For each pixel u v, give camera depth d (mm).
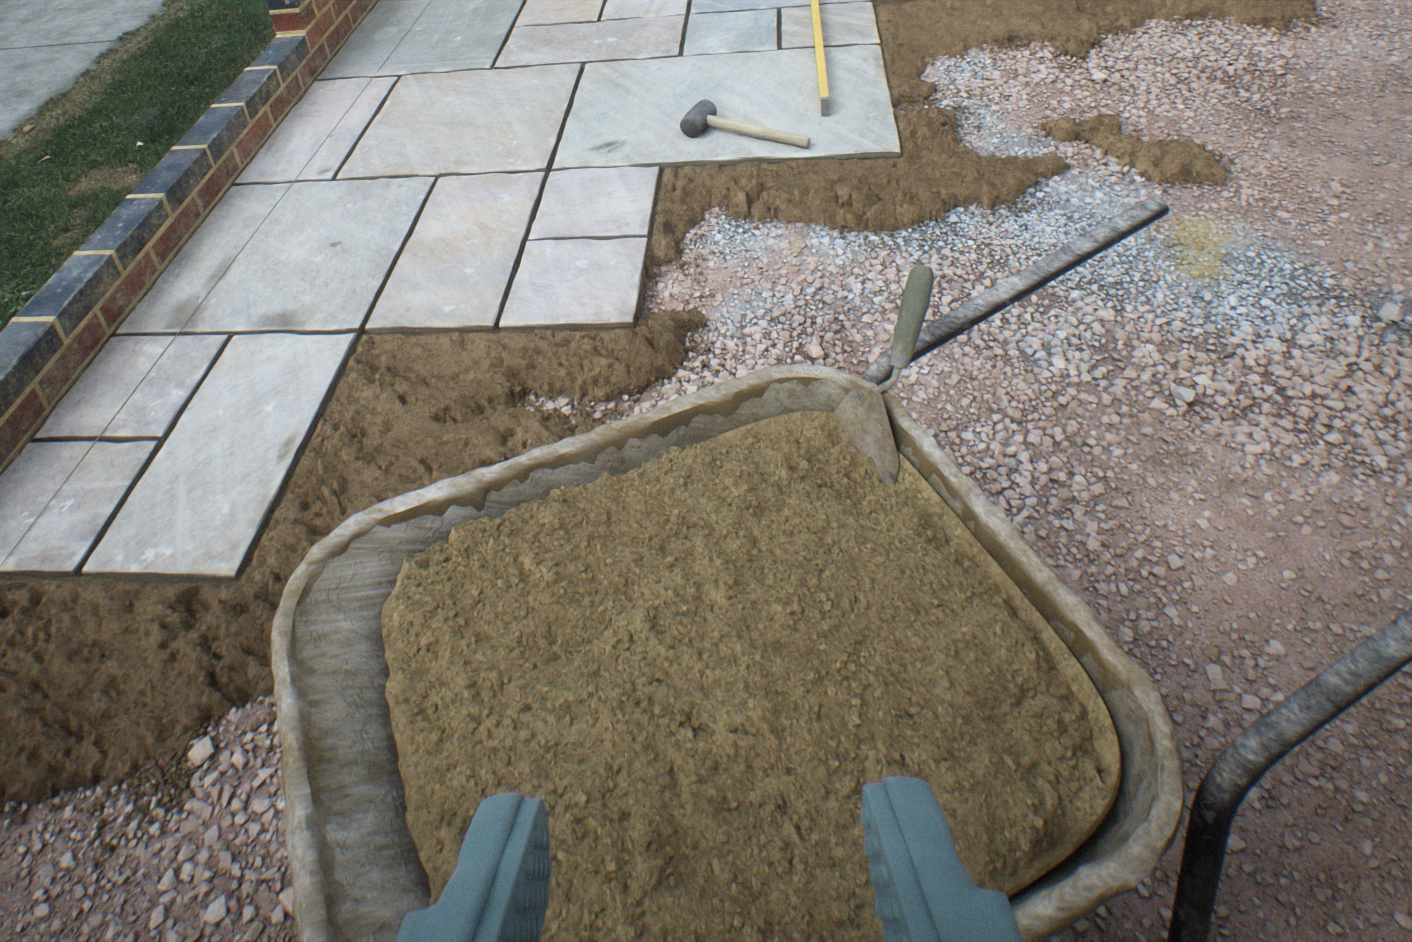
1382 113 2533
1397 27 2868
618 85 3087
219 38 3853
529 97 3094
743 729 930
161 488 1938
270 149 3037
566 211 2548
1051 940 1206
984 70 2978
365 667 1092
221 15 4076
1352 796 1292
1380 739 1343
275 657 1061
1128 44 2992
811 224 2455
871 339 2102
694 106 2787
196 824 1456
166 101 3408
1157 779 892
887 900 149
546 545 1132
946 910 136
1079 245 1441
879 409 1284
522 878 157
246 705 1598
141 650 1671
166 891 1386
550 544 1130
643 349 2092
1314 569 1553
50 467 2024
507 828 166
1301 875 1229
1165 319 2029
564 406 2053
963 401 1922
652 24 3425
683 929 816
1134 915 1218
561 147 2821
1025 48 3065
